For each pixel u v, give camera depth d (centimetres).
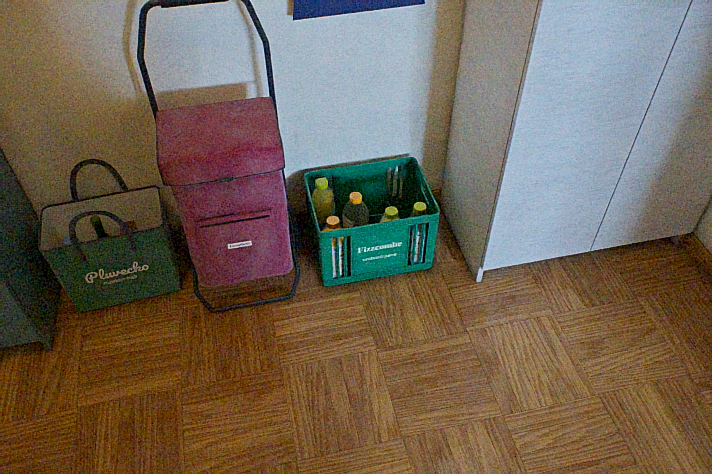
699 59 158.9
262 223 179.0
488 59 170.2
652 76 159.5
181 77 177.7
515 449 170.3
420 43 187.3
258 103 172.4
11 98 170.8
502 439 172.3
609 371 187.0
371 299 206.4
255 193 171.4
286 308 204.0
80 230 201.3
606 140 172.7
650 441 171.7
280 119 195.6
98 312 203.3
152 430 174.7
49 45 162.8
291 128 199.0
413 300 206.0
